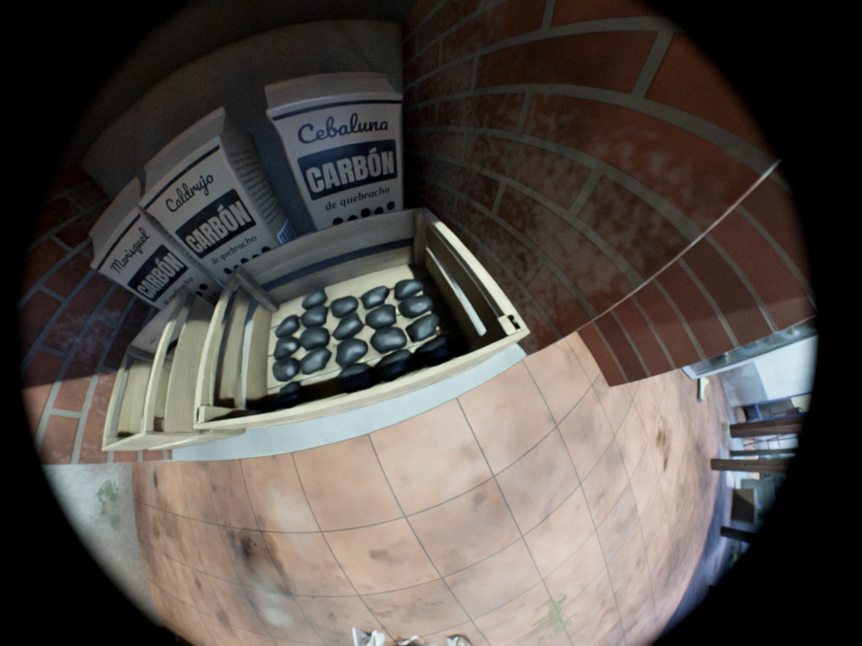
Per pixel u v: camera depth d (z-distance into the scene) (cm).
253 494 15.8
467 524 17.2
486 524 16.8
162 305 17.8
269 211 27.2
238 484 16.0
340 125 17.5
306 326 30.2
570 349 35.6
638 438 18.4
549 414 27.7
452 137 22.2
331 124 16.5
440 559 12.8
